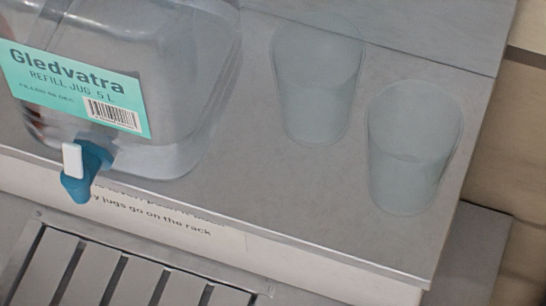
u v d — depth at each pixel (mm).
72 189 927
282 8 1036
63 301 1205
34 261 1226
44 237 1238
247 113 1005
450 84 1014
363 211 961
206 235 1169
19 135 1000
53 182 1189
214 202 967
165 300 1203
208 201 968
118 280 1245
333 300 1201
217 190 972
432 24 980
